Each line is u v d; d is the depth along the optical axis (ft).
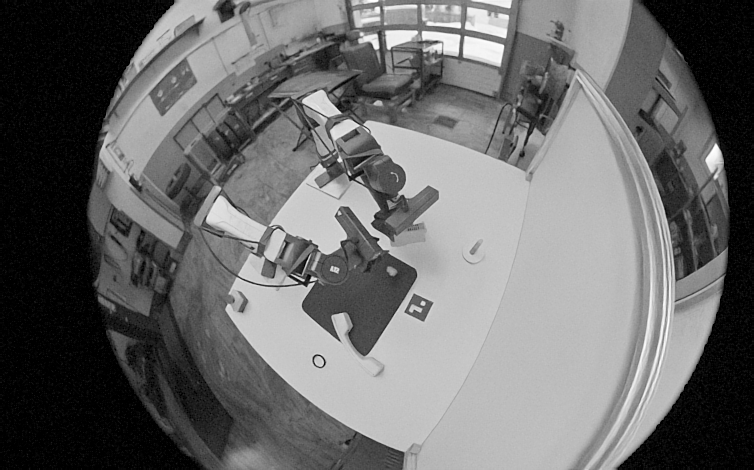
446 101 8.558
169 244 4.287
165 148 3.883
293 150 7.246
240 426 2.133
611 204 0.661
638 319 0.273
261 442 2.008
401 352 1.677
